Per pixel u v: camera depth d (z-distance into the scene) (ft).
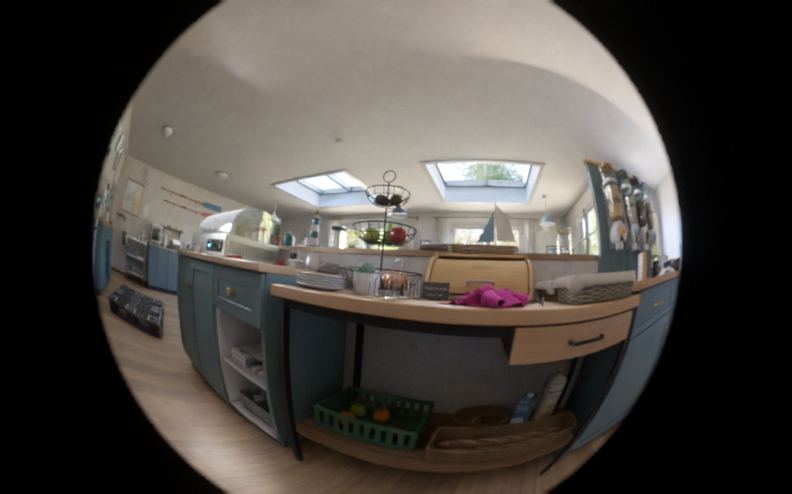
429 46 3.890
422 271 3.810
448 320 1.636
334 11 2.544
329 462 2.115
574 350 1.186
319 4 2.103
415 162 10.354
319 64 4.671
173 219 11.189
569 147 6.203
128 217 5.431
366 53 4.345
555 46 1.771
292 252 4.824
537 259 3.132
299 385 2.783
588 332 1.157
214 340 2.725
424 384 3.439
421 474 1.907
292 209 19.380
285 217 22.307
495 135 7.272
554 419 1.542
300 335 2.934
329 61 4.591
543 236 14.064
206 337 2.896
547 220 10.623
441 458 1.578
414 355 3.604
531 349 1.365
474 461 1.419
